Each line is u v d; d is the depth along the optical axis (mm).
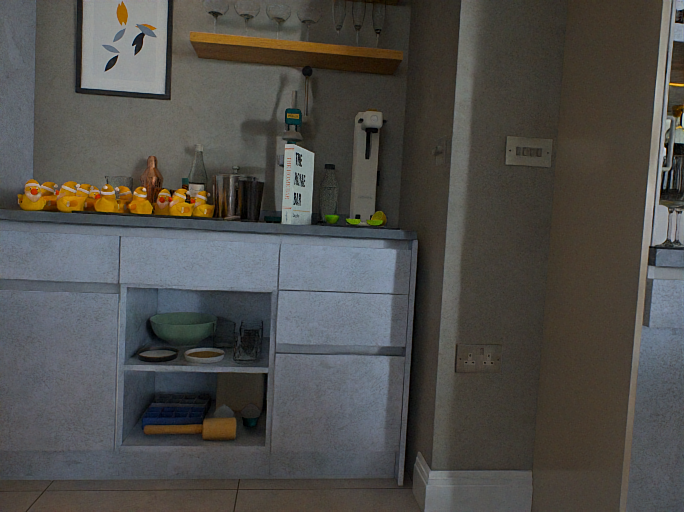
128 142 2042
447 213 1529
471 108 1516
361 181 2007
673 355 1263
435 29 1750
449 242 1533
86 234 1579
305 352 1723
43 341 1583
